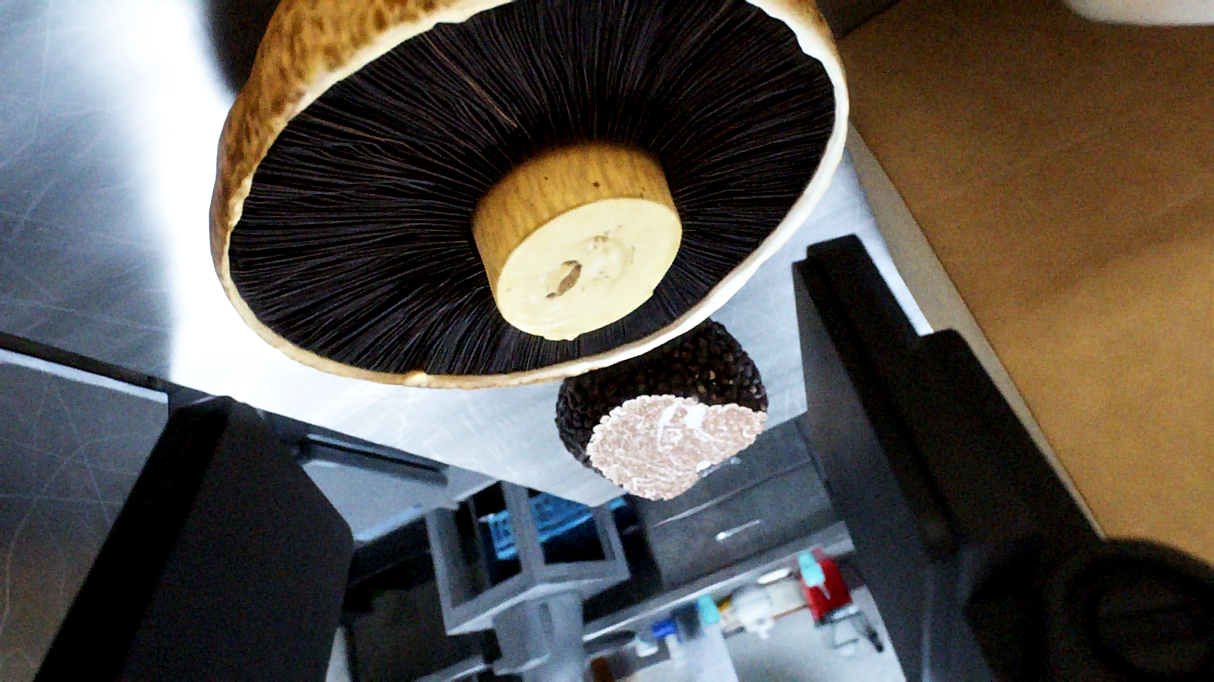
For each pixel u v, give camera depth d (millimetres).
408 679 3146
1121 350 114
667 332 177
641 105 116
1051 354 118
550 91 111
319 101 94
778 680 2556
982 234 129
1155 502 106
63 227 134
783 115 124
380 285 133
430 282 139
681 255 156
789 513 2138
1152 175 119
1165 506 106
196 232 145
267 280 121
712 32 105
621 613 2224
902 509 57
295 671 84
